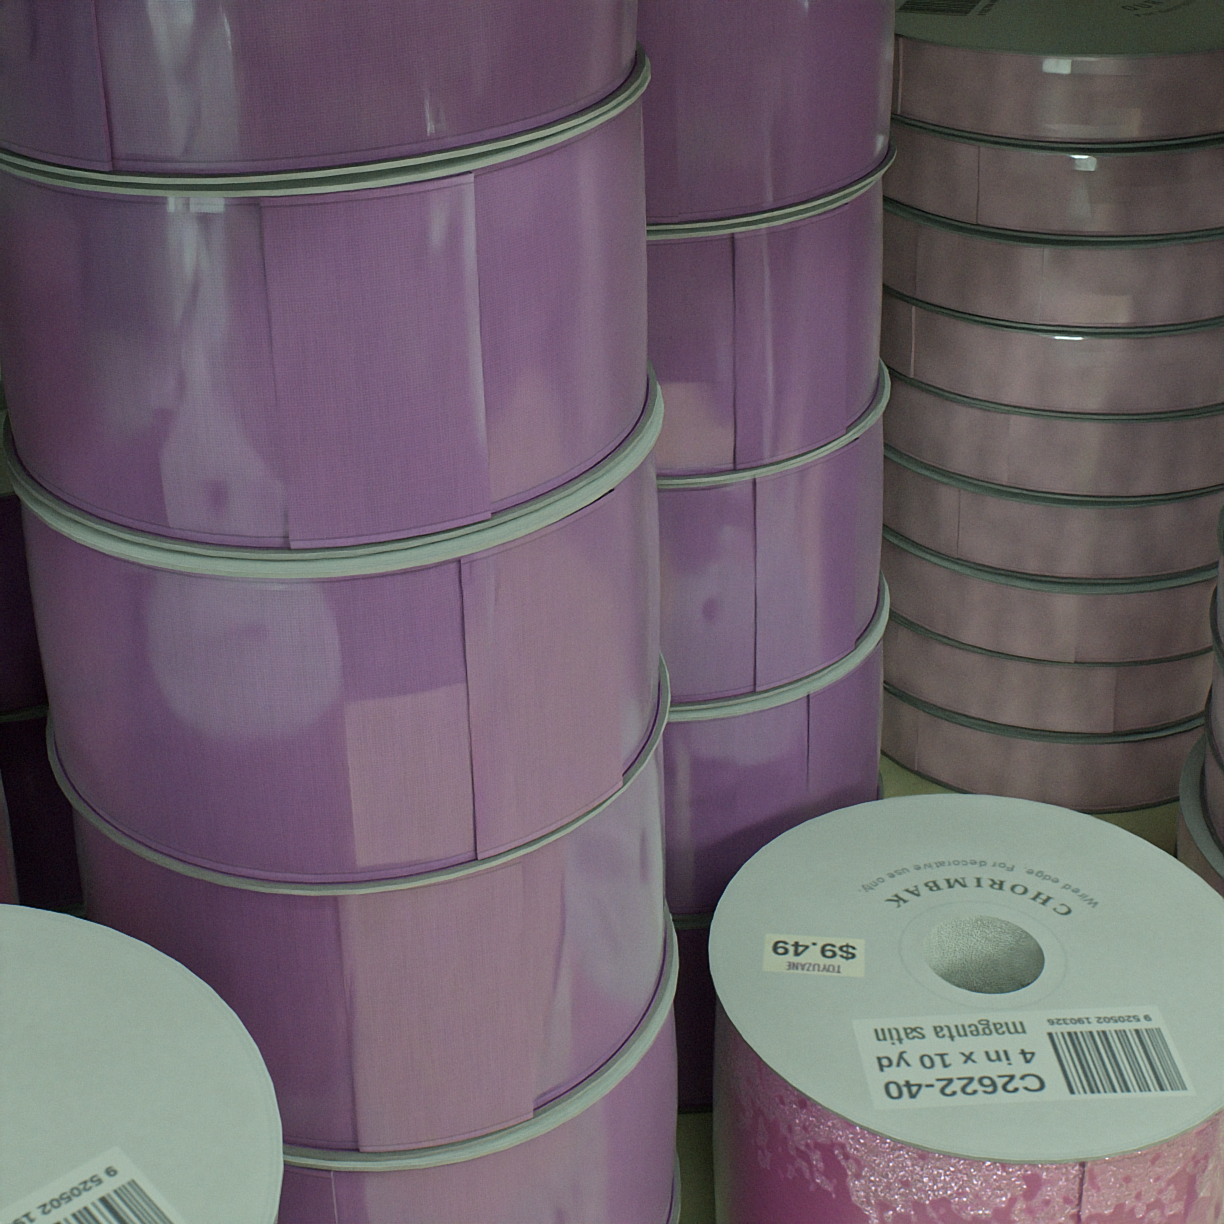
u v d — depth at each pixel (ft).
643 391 1.269
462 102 1.070
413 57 1.050
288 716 1.157
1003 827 1.701
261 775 1.175
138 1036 1.044
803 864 1.676
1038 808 1.721
